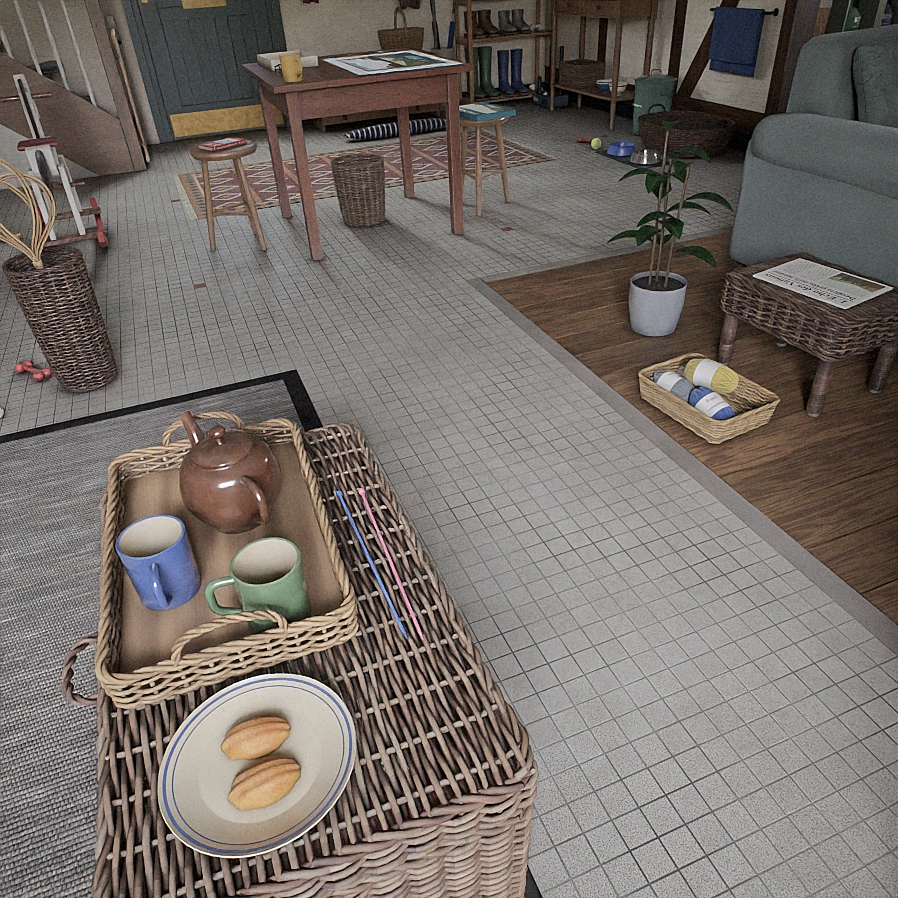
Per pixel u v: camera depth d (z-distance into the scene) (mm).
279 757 707
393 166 4507
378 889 710
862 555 1526
